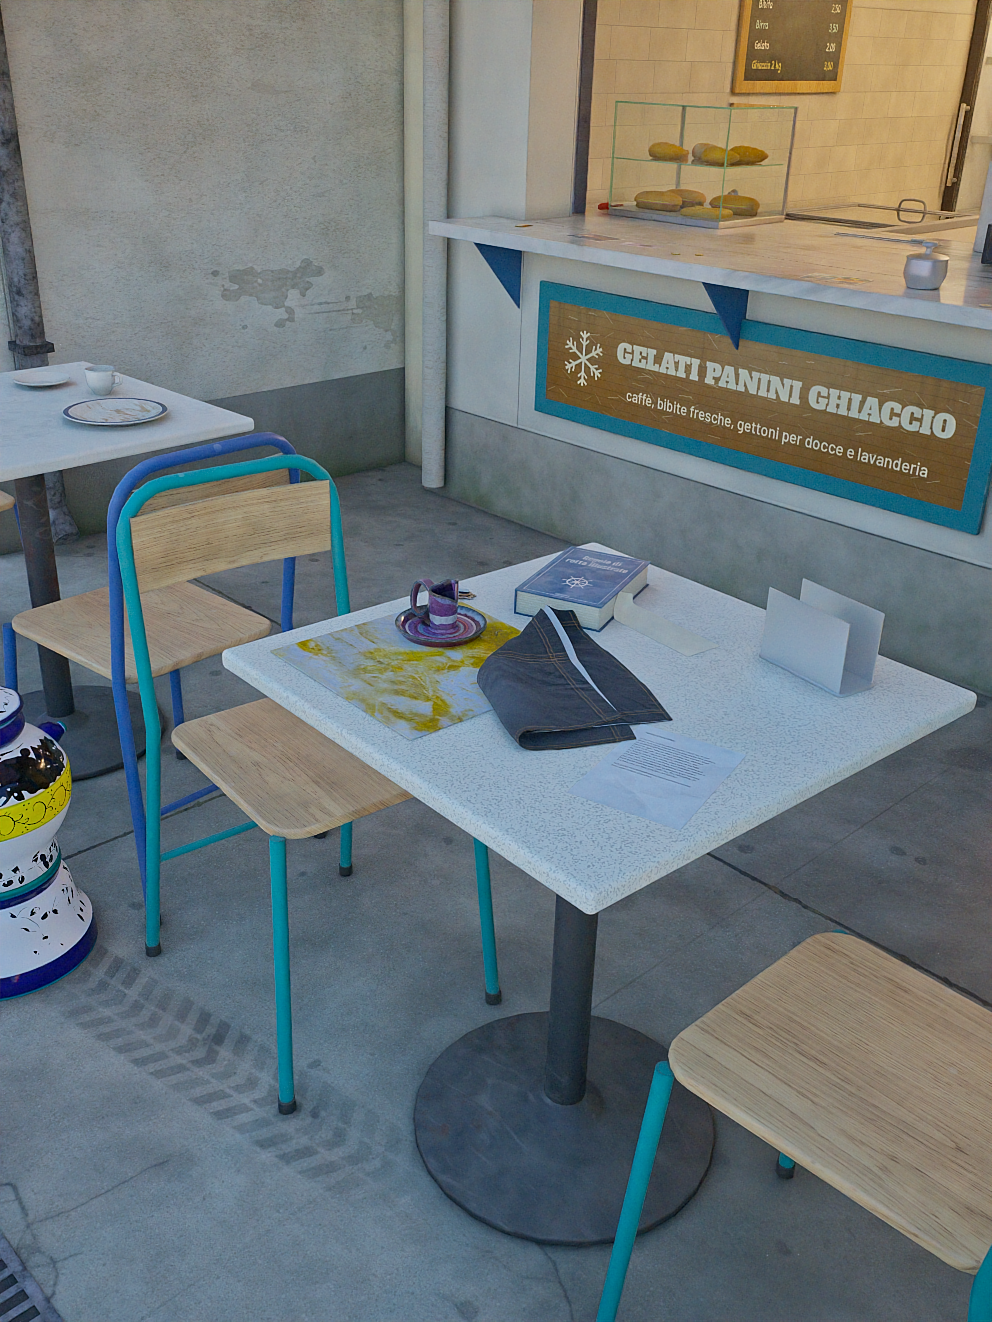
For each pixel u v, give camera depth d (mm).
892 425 3149
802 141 5111
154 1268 1639
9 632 2330
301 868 2432
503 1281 1634
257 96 3949
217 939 2233
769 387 3375
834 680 1514
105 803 2619
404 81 4296
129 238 3809
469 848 2509
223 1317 1579
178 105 3783
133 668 2166
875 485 3229
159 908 2150
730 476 3585
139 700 2991
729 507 3603
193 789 2678
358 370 4566
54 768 2041
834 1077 1345
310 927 2270
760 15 4659
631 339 3666
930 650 3269
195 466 4219
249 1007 2078
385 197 4404
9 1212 1711
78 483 3947
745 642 1650
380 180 4367
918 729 1463
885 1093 1327
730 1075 1342
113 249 3785
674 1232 1710
